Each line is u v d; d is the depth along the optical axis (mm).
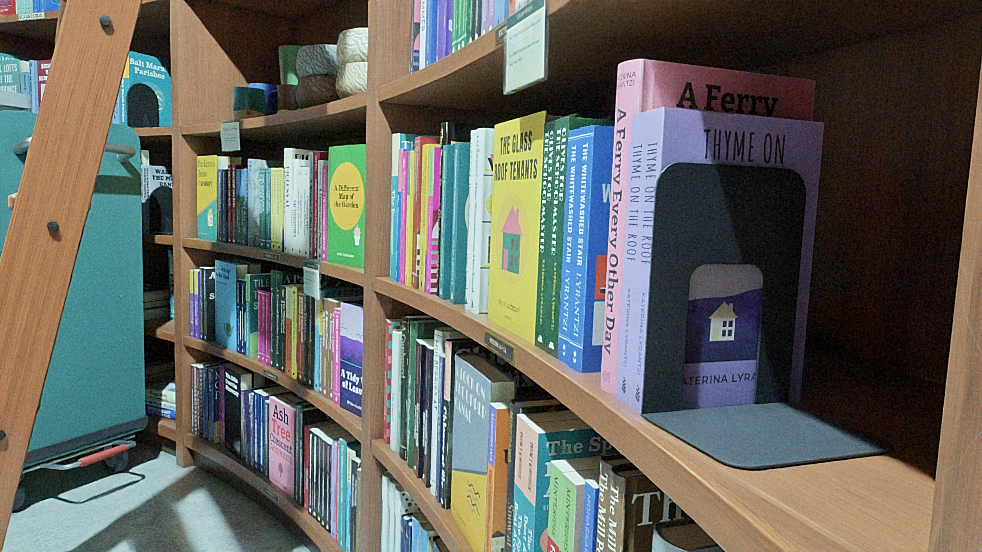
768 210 440
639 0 512
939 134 543
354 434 1234
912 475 346
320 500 1444
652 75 450
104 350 1789
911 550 268
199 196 1889
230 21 1927
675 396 431
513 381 762
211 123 1759
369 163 1127
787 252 449
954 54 531
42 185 847
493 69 798
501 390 760
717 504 315
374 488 1171
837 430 406
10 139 1541
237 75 1956
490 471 744
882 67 593
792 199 445
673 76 455
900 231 576
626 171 458
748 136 431
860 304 614
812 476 340
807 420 423
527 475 643
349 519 1316
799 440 385
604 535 490
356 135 1709
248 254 1658
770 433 396
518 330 672
